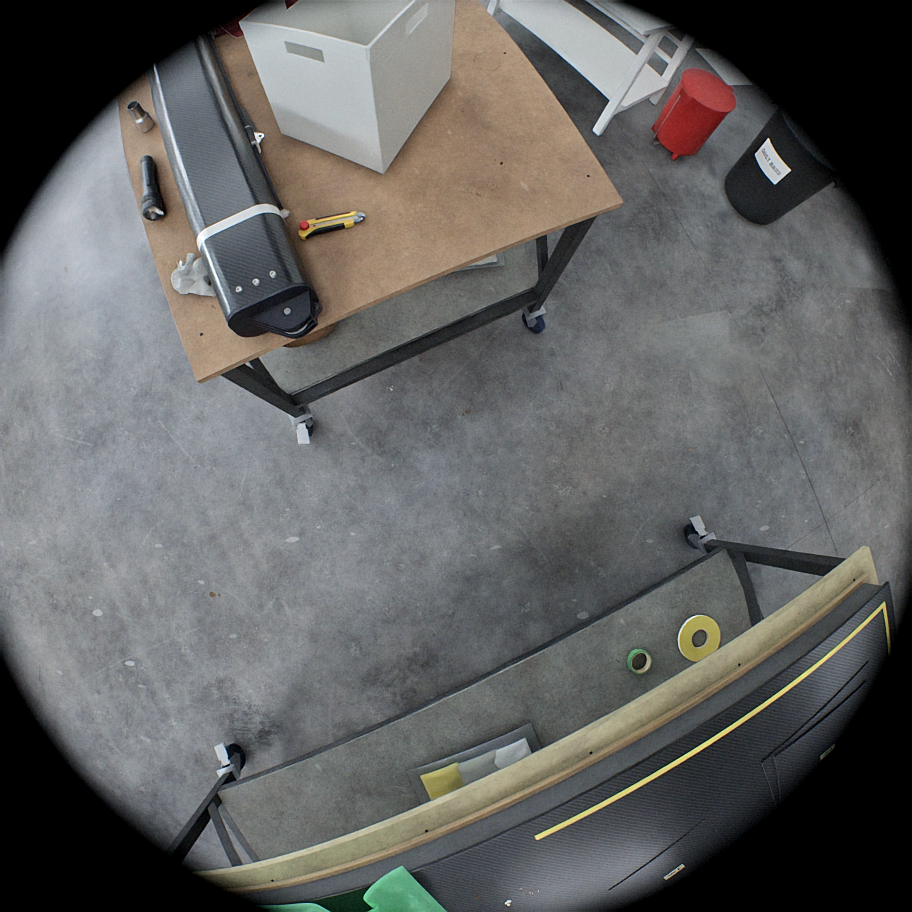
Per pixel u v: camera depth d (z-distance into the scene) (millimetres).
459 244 1065
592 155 1107
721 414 2015
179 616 1825
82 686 1768
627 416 1993
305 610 1854
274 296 885
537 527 1929
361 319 1652
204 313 1022
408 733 1522
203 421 1907
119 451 1877
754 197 1970
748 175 1921
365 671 1841
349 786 1493
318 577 1869
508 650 1875
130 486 1866
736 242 2108
